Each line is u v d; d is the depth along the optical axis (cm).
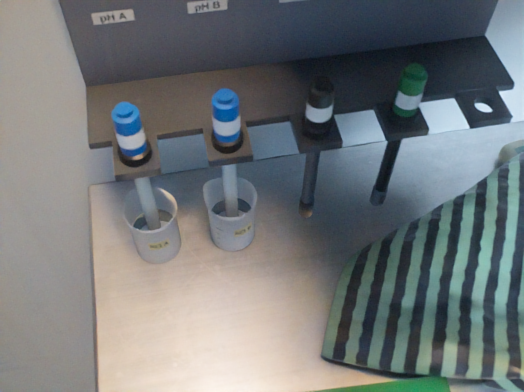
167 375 49.2
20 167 56.4
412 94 44.2
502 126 65.0
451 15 50.5
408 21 50.1
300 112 47.6
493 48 52.2
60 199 61.5
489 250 51.1
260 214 58.2
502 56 56.8
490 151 63.0
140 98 48.4
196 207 58.6
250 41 48.6
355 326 48.6
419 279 50.4
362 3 47.6
